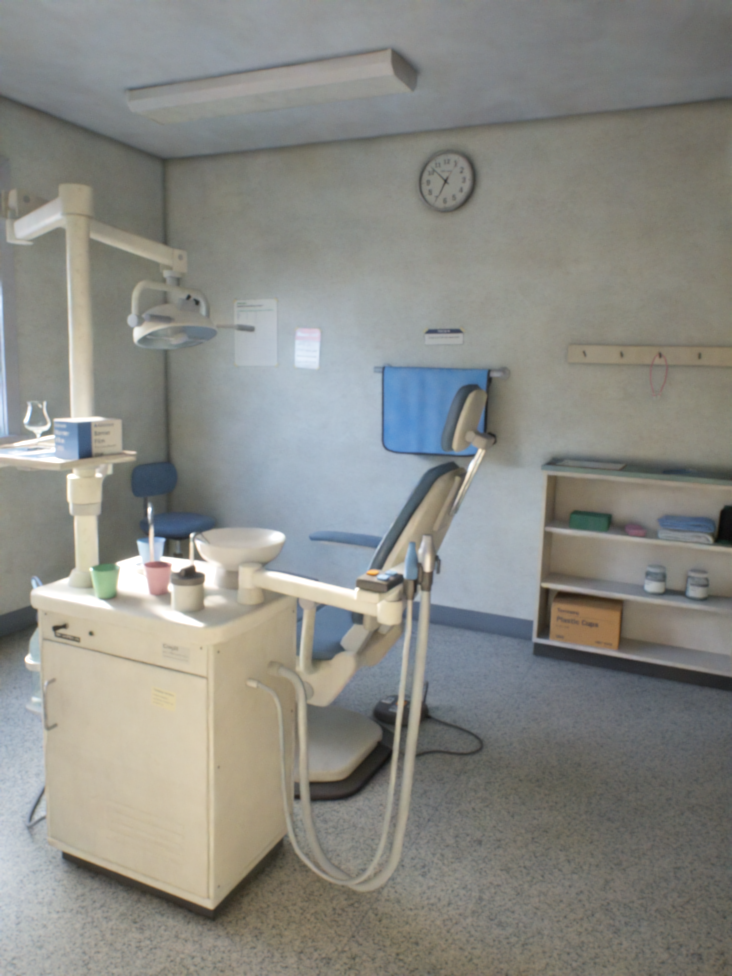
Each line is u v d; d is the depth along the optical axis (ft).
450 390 11.884
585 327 11.326
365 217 12.578
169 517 13.494
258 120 11.671
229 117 11.571
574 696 10.204
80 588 6.172
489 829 7.184
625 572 11.490
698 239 10.542
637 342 11.046
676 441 10.995
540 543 11.250
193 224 14.024
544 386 11.693
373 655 8.644
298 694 6.095
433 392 11.997
